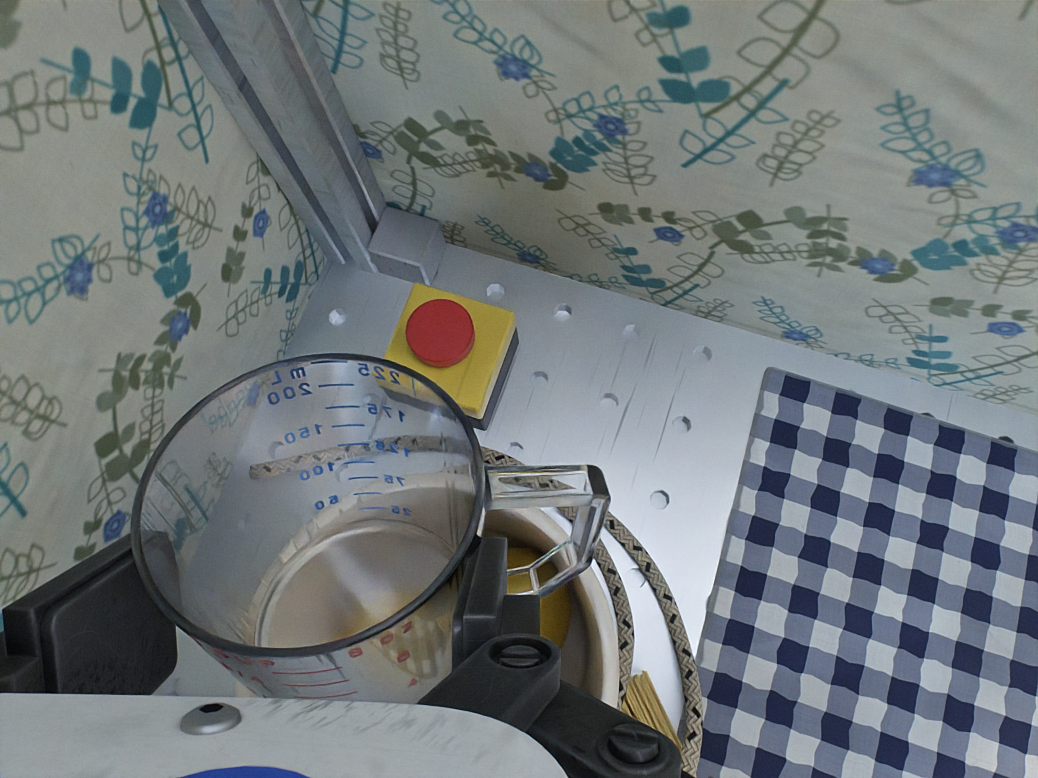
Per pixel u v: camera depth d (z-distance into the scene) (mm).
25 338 294
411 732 76
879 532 462
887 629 446
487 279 523
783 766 428
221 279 412
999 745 426
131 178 323
